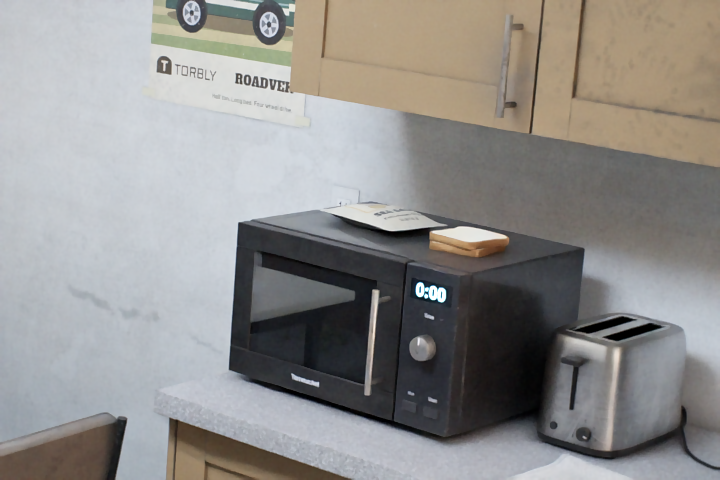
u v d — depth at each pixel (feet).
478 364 9.725
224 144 12.469
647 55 9.158
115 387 13.438
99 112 13.219
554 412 9.725
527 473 9.228
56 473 10.493
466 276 9.478
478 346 9.691
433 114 10.013
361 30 10.299
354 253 9.869
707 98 8.973
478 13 9.780
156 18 12.739
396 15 10.130
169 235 12.904
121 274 13.262
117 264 13.277
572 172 10.721
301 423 9.822
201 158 12.622
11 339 14.129
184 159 12.727
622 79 9.265
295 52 10.593
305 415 9.971
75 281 13.586
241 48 12.264
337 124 11.815
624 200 10.519
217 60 12.416
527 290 9.984
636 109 9.204
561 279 10.257
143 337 13.189
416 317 9.648
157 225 12.969
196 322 12.830
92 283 13.470
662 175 10.343
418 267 9.603
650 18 9.124
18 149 13.828
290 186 12.131
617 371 9.517
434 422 9.650
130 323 13.259
